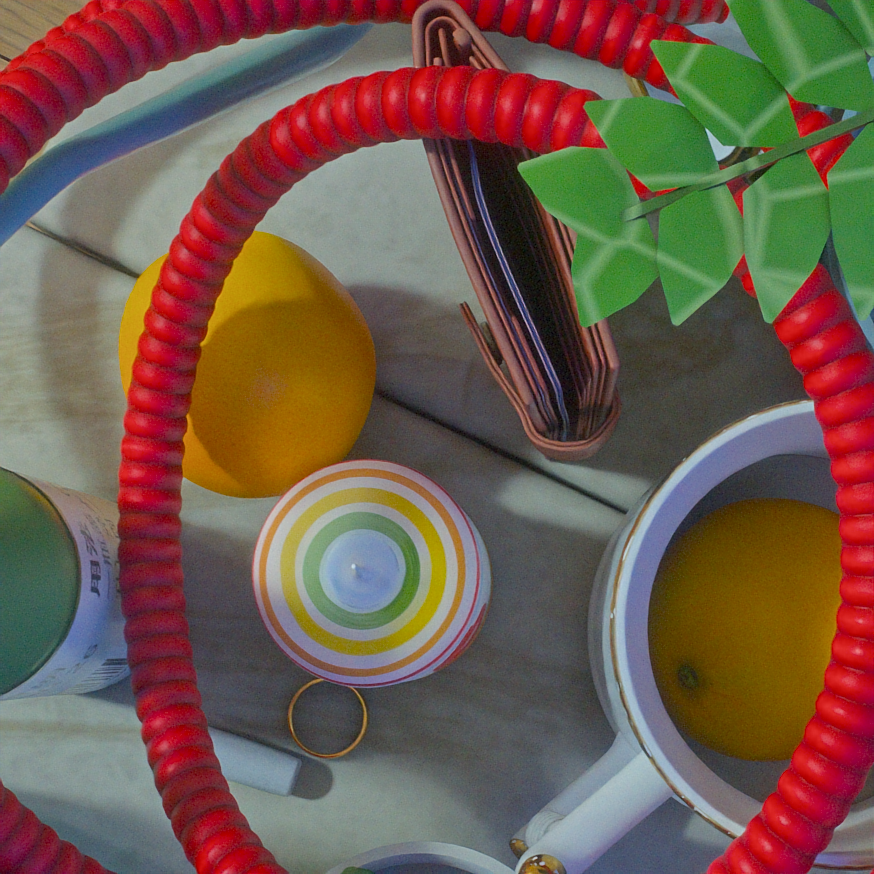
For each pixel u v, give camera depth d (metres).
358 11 0.384
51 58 0.346
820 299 0.342
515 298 0.370
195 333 0.410
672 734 0.376
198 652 0.486
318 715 0.483
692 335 0.495
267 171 0.382
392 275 0.498
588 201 0.220
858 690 0.342
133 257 0.500
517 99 0.350
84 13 0.468
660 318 0.496
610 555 0.464
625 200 0.221
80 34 0.352
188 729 0.395
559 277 0.384
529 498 0.490
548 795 0.480
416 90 0.357
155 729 0.396
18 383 0.496
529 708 0.483
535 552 0.488
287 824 0.480
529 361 0.369
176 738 0.393
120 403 0.495
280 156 0.378
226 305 0.430
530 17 0.393
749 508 0.437
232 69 0.414
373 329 0.496
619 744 0.461
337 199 0.501
